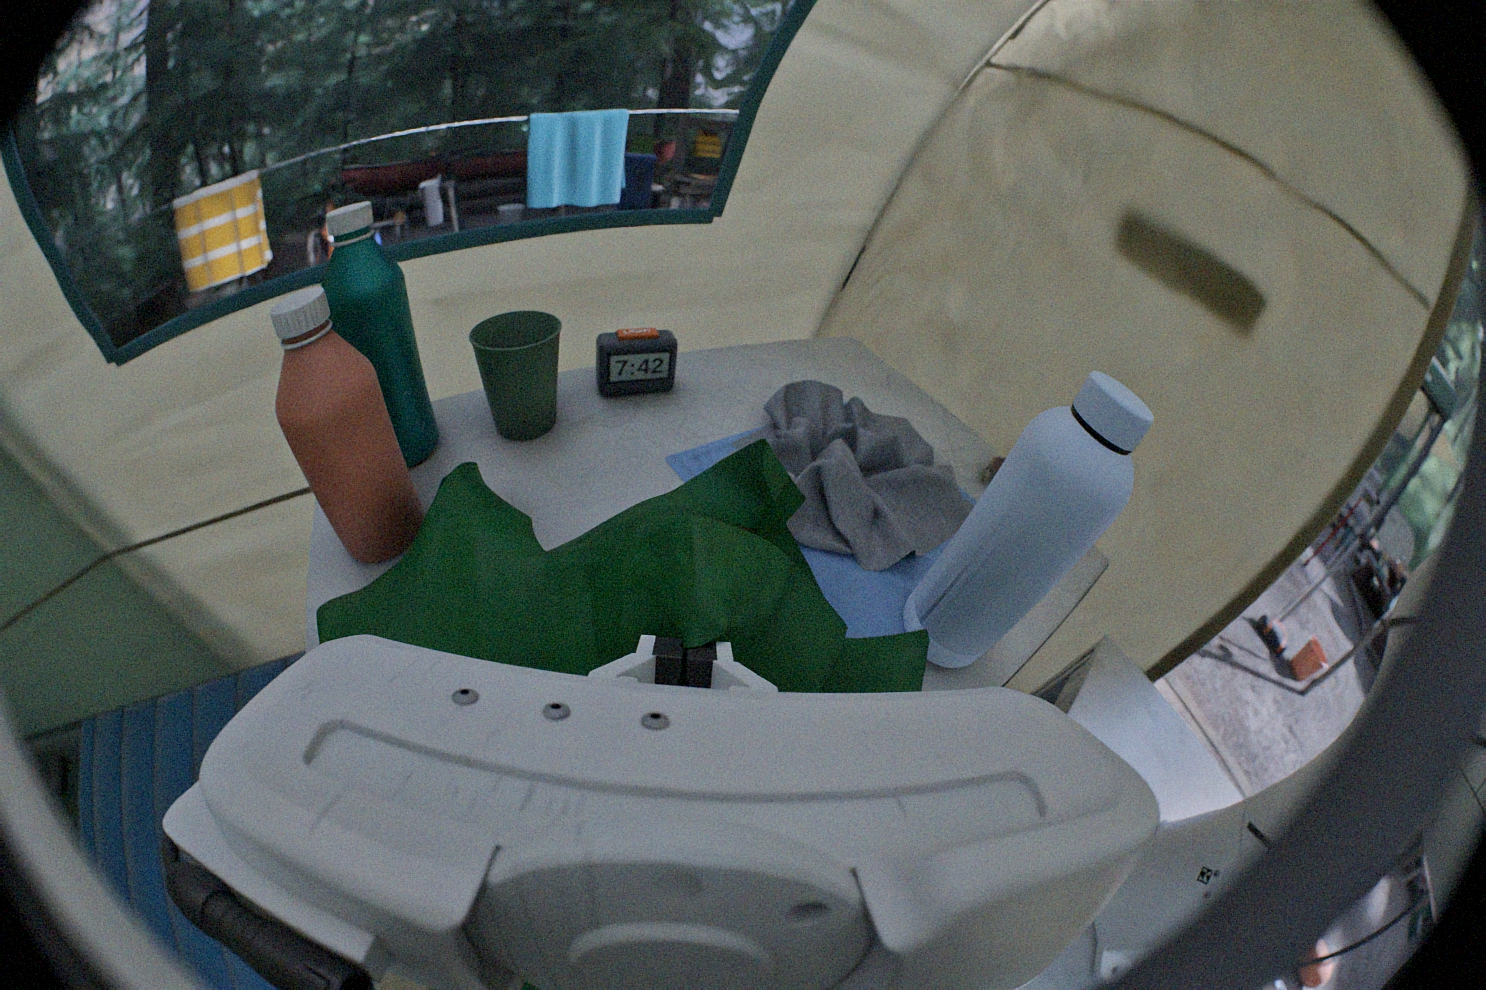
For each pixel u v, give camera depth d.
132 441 0.251
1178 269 0.307
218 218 0.183
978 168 0.472
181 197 0.138
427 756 0.068
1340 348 0.158
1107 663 0.395
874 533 0.375
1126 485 0.172
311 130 0.190
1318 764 0.097
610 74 0.298
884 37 0.328
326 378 0.188
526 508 0.340
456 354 0.501
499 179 0.342
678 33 0.279
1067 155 0.359
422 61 0.200
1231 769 0.991
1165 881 0.168
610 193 0.422
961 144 0.477
